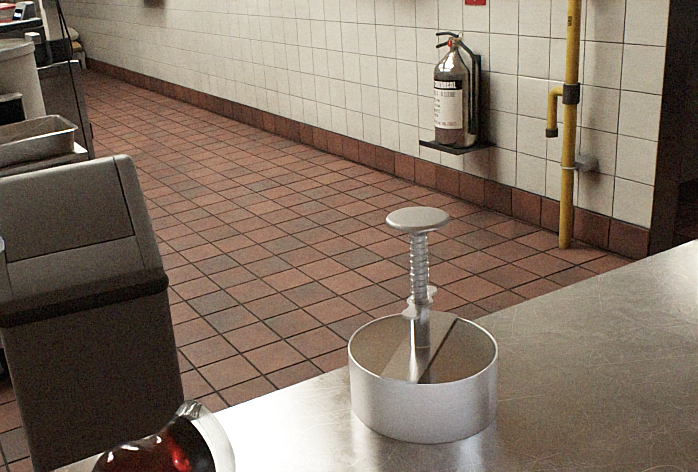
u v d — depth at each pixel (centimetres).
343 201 370.4
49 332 155.5
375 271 293.7
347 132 427.4
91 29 856.2
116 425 166.2
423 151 369.1
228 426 61.5
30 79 235.7
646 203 263.3
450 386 54.4
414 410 55.5
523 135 307.6
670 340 64.3
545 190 304.6
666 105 250.2
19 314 152.2
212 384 235.3
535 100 297.4
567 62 266.1
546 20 282.9
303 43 446.2
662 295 71.3
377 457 55.6
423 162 370.2
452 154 350.3
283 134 496.1
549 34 283.3
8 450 217.4
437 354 58.1
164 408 168.0
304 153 455.8
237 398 226.4
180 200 404.9
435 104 323.4
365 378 57.5
